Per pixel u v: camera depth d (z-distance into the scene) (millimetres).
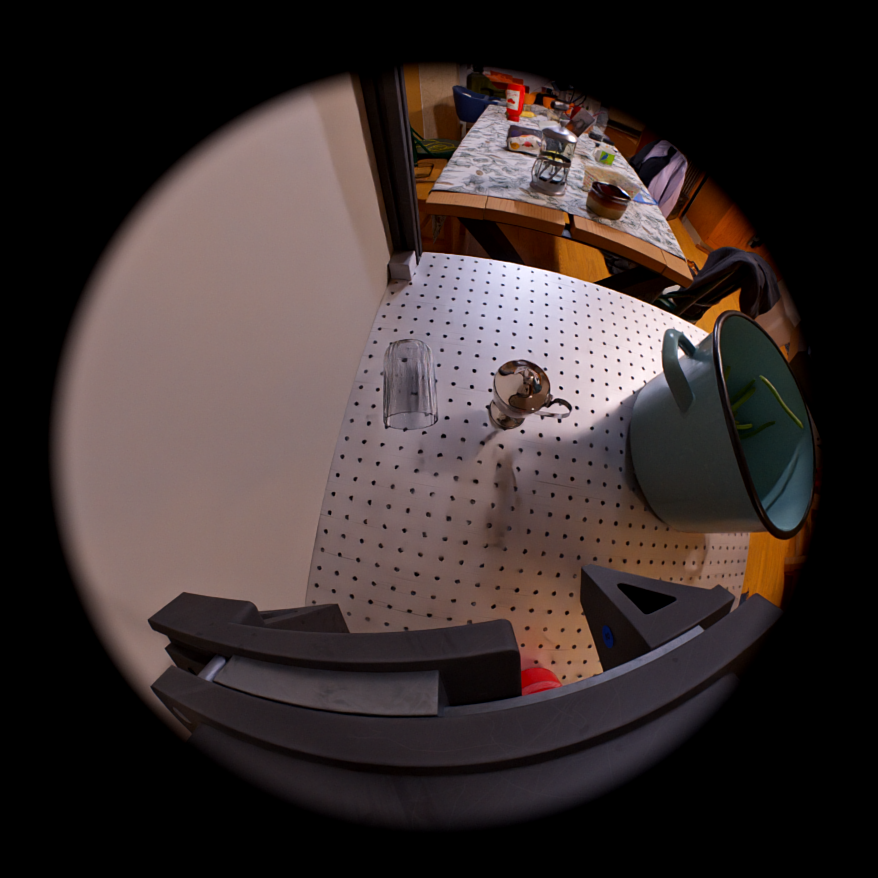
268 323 186
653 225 550
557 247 1450
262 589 227
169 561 118
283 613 74
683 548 313
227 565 177
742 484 160
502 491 347
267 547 235
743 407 285
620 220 545
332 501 353
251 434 197
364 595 325
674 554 313
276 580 252
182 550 130
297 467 277
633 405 368
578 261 1419
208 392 144
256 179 108
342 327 314
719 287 566
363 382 388
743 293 460
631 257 544
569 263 1414
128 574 83
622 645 55
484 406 373
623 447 352
